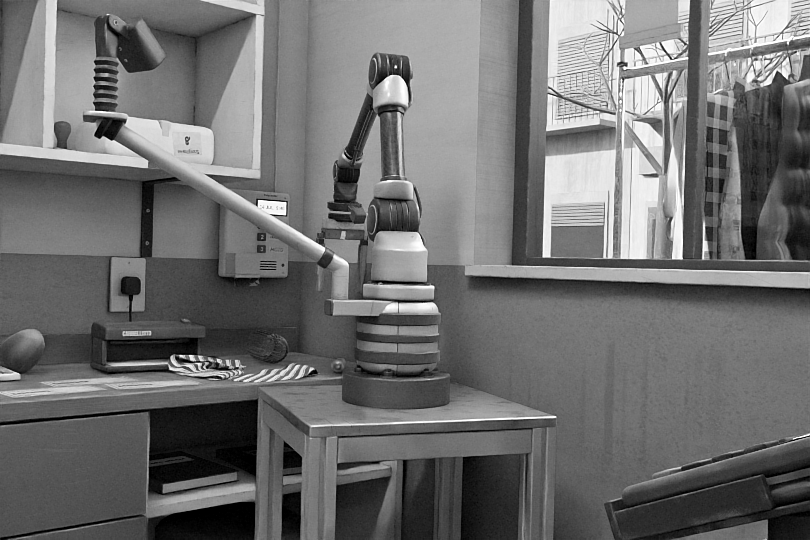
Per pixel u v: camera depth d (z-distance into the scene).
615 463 1.423
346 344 1.995
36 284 1.741
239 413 2.032
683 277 1.305
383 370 1.370
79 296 1.796
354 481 1.742
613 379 1.429
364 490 1.872
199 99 1.925
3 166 1.638
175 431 1.931
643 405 1.384
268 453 1.511
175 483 1.565
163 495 1.541
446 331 1.738
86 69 1.787
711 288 1.297
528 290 1.574
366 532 1.864
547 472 1.311
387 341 1.361
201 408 1.970
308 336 2.114
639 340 1.392
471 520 1.676
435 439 1.250
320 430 1.190
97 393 1.391
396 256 1.382
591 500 1.459
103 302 1.829
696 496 0.434
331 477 1.196
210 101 1.885
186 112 1.930
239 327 2.036
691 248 1.453
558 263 1.657
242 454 1.811
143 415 1.421
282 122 2.098
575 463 1.486
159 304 1.908
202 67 1.917
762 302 1.236
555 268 1.494
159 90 1.889
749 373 1.249
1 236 1.697
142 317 1.884
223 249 1.971
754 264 1.357
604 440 1.441
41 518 1.321
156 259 1.901
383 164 1.460
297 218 2.132
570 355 1.498
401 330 1.363
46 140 1.488
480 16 1.680
